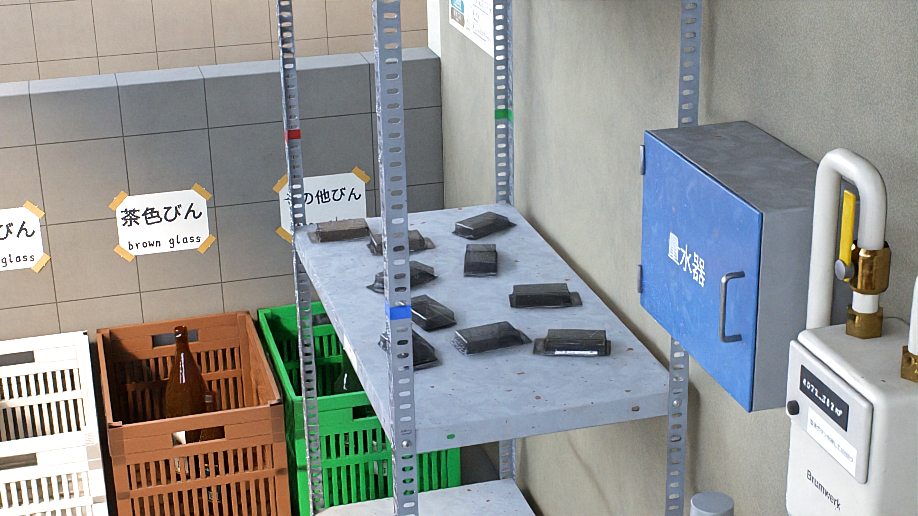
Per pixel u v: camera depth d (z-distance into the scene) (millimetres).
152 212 3624
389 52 1986
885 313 1760
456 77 3561
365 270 2789
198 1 5165
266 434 3278
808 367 1608
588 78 2664
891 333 1629
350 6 5314
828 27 1812
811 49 1859
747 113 2056
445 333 2517
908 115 1662
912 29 1634
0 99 3435
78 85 3504
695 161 1891
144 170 3584
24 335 3646
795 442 1678
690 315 1941
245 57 5277
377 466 3512
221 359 3769
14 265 3578
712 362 1889
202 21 5192
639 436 2626
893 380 1523
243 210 3685
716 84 2143
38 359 3637
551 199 2955
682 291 1957
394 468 2226
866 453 1516
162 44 5183
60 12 5053
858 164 1588
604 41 2563
